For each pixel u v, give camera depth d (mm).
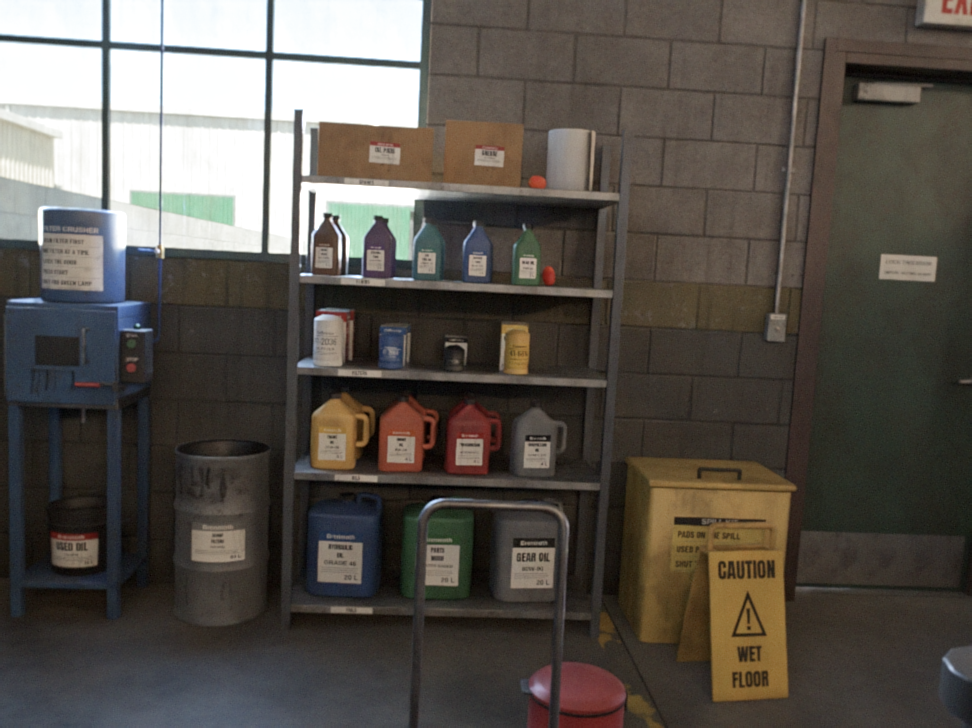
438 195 3370
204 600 3316
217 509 3277
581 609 3423
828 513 4041
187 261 3594
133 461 3677
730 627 2968
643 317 3730
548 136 3377
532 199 3333
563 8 3563
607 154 3589
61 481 3633
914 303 3949
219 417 3675
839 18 3630
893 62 3651
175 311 3614
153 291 3600
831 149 3679
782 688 2978
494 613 3371
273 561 3761
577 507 3813
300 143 3118
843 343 3951
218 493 3272
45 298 3256
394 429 3317
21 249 3554
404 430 3321
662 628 3375
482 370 3397
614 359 3274
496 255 3663
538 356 3722
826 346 3948
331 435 3307
